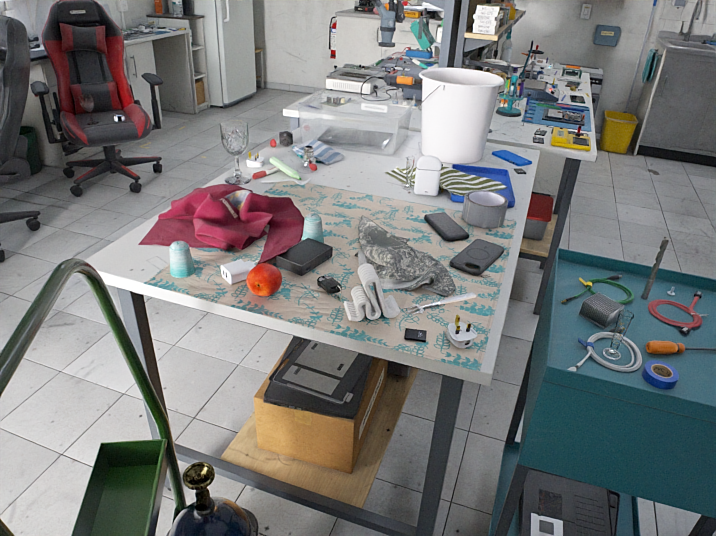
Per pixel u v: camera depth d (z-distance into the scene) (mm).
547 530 1363
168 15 4710
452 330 986
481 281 1173
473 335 975
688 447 902
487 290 1143
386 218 1421
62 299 2409
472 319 1052
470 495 1632
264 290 1055
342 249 1268
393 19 2982
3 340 2146
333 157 1775
